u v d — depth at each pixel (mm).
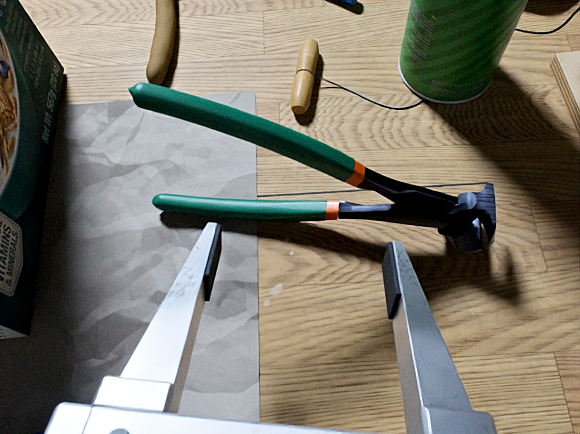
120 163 326
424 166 313
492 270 281
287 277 286
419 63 314
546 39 352
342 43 361
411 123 328
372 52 356
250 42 367
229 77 353
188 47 368
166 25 361
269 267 290
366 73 348
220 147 327
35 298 289
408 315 185
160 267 293
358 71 349
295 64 355
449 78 310
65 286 291
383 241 293
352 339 269
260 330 274
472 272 281
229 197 310
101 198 315
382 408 253
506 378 256
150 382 150
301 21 373
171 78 356
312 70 339
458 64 298
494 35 278
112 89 355
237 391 260
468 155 315
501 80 339
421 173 311
